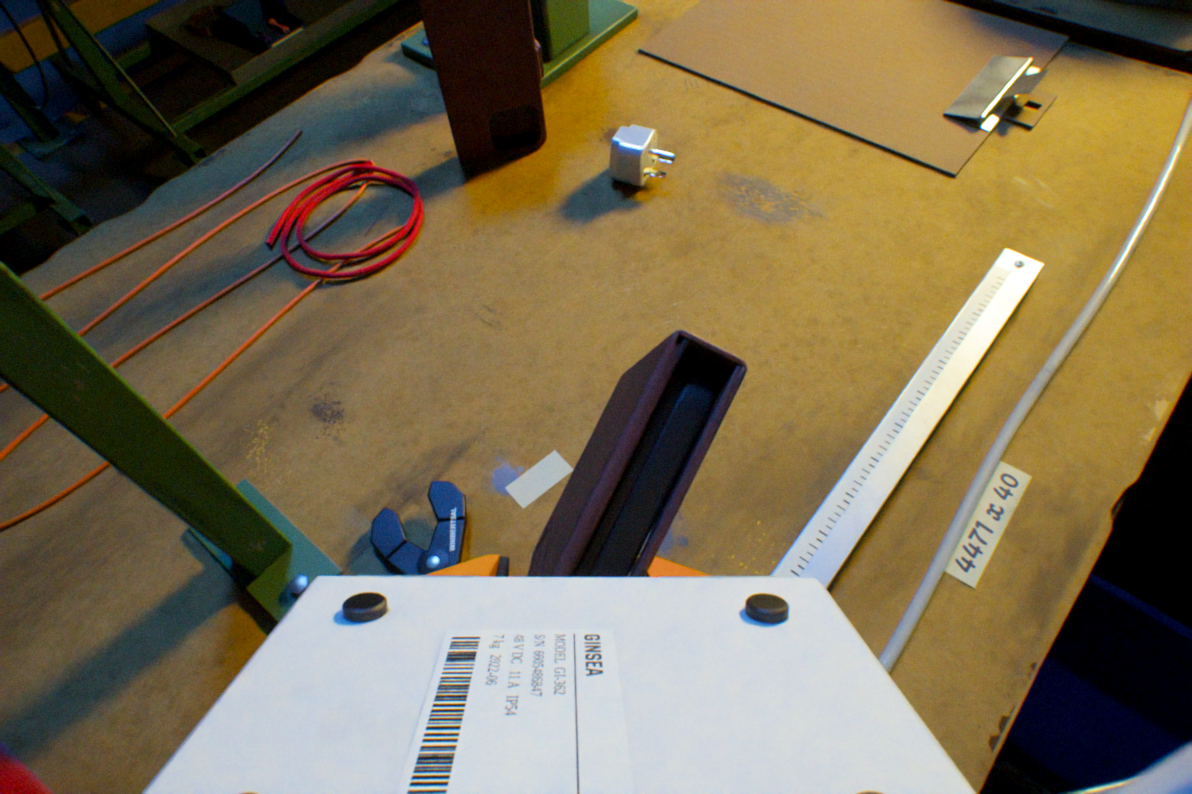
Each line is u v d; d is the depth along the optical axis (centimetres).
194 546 45.5
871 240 55.7
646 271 55.6
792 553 41.3
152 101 225.9
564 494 26.3
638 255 56.5
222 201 63.6
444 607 10.5
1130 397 46.7
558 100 68.2
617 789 6.9
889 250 55.0
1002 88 62.8
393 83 71.6
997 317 49.4
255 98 223.2
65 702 40.8
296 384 51.9
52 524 47.0
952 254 54.4
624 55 71.5
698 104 66.4
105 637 42.6
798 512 43.9
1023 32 68.4
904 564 41.7
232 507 38.9
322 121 69.0
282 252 58.5
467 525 45.0
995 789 109.8
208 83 229.4
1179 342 48.7
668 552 43.1
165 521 46.6
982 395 47.5
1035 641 38.9
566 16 68.0
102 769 38.7
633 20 74.4
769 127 64.0
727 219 58.0
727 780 7.1
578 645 9.4
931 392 46.5
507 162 63.8
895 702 8.4
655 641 9.6
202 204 63.6
